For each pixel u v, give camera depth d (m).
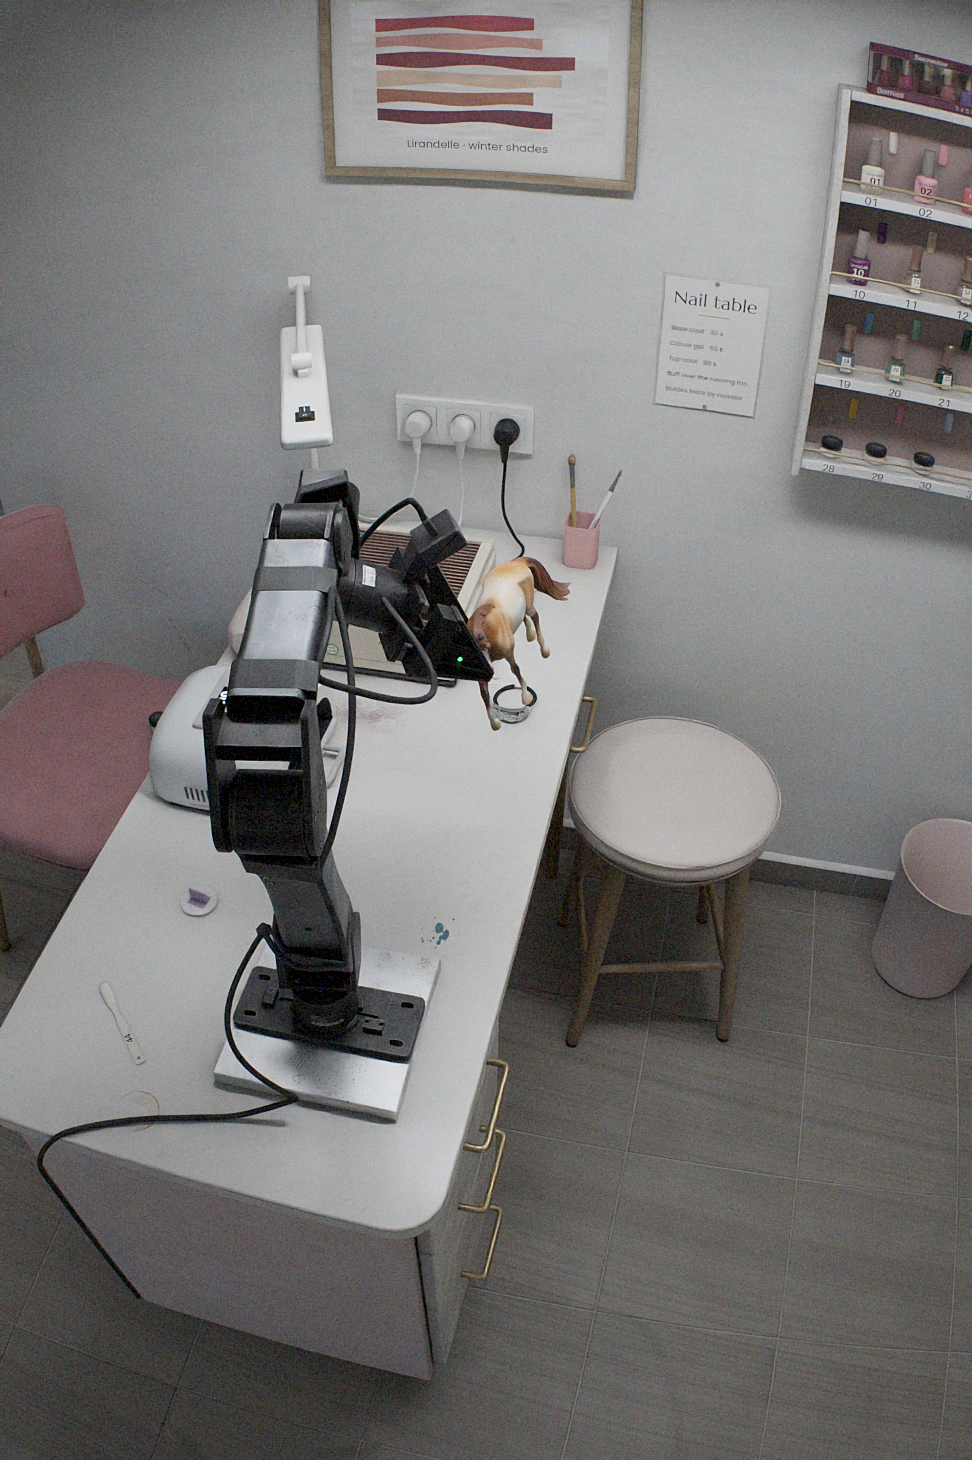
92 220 1.590
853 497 1.649
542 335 1.591
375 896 1.274
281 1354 1.565
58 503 2.020
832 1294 1.624
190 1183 1.023
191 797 1.355
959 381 1.458
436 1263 1.155
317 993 1.075
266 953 1.192
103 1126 1.047
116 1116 1.060
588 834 1.683
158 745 1.343
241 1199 1.017
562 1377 1.543
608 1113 1.890
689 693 1.995
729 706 1.993
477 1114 1.291
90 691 1.974
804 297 1.449
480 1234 1.605
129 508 1.992
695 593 1.846
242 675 0.807
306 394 1.219
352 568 1.006
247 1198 1.010
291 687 0.802
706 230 1.417
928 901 1.869
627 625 1.925
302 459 1.840
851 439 1.571
